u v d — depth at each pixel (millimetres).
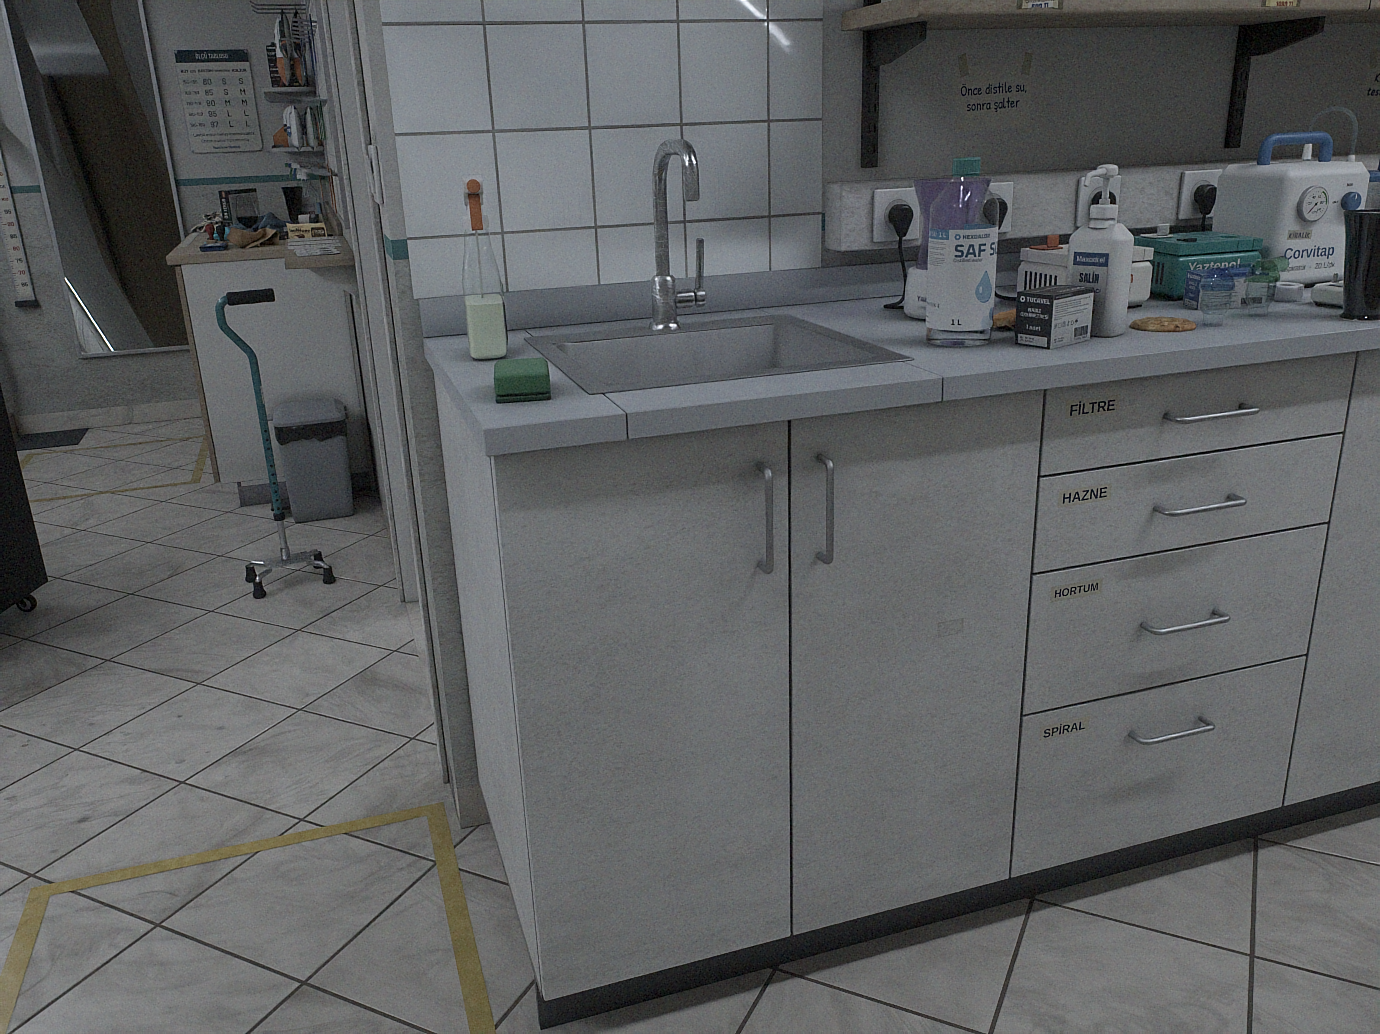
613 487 1301
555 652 1342
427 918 1818
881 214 1859
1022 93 1953
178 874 1951
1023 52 1932
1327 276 1900
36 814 2143
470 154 1696
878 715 1527
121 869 1969
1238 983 1623
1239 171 1908
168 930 1815
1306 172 1824
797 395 1306
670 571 1358
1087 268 1543
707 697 1430
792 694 1472
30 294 4806
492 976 1688
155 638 2884
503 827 1695
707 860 1509
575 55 1700
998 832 1665
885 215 1862
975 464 1451
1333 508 1680
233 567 3344
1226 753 1770
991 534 1494
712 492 1343
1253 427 1581
